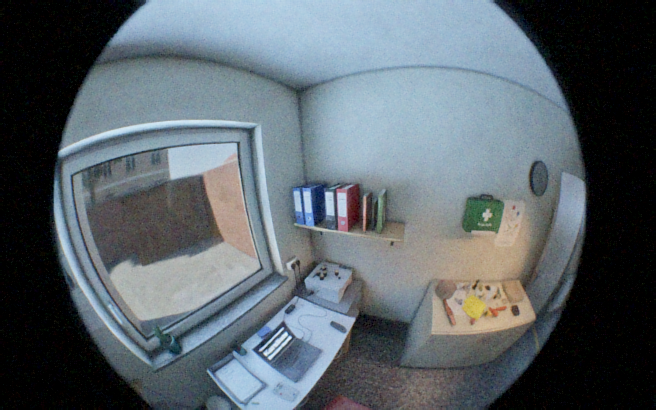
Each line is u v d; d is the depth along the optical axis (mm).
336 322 952
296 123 1334
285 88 1138
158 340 307
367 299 1518
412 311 1245
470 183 775
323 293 1271
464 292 785
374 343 1201
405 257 1190
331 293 1217
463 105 637
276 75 935
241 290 1042
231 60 594
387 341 1184
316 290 1308
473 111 604
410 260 1169
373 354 1057
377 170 1150
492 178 650
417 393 395
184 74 418
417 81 766
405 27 350
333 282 1304
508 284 505
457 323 557
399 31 398
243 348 658
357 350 1151
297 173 1418
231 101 750
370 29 437
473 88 525
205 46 367
